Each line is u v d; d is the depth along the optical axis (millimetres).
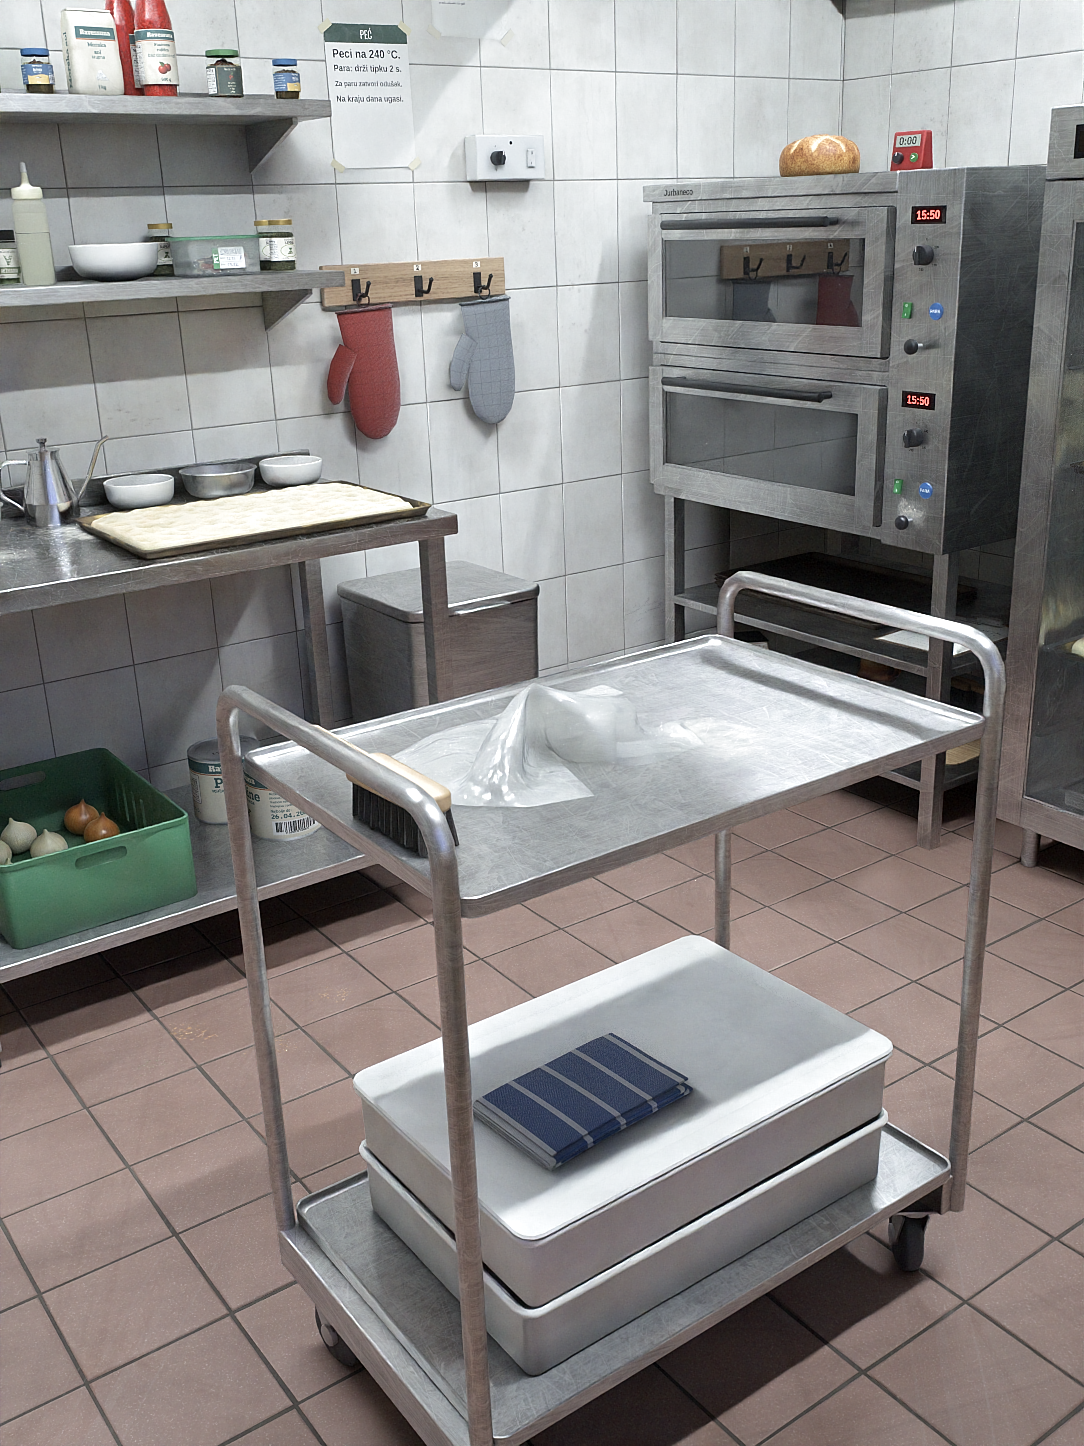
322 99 3095
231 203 3036
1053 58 3441
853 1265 2013
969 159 3696
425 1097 1746
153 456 3078
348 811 1497
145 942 2994
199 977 2849
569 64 3437
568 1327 1586
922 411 2963
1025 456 2885
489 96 3332
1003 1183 2171
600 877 3220
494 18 3287
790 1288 1973
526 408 3623
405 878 1350
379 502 2831
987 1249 2035
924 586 3765
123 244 2692
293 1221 1844
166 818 2799
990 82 3596
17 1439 1768
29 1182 2248
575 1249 1551
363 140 3173
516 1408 1539
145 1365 1877
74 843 2985
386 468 3426
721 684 1861
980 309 2880
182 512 2766
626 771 1580
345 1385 1834
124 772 2963
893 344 2986
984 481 3032
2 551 2598
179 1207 2179
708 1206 1678
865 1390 1799
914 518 3046
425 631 2891
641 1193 1594
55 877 2562
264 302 3117
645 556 3992
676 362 3600
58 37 2751
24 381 2879
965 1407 1769
